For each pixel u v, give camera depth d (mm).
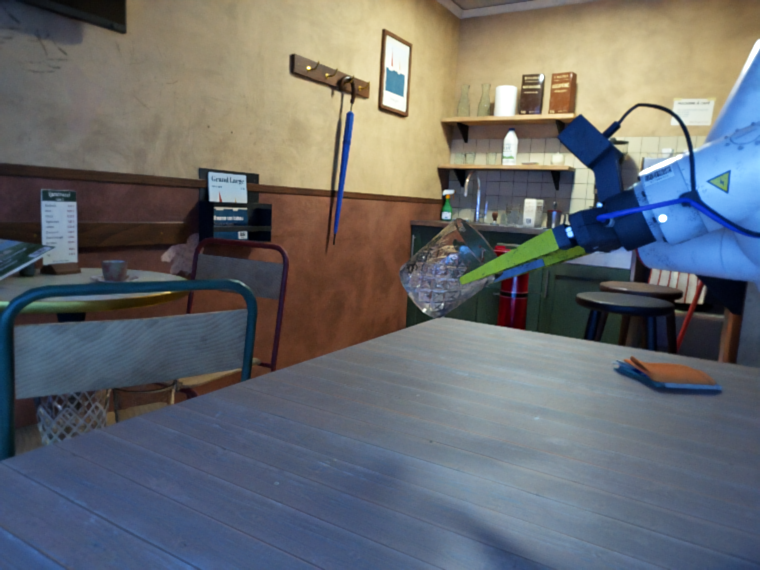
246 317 1115
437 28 3842
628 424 679
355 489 490
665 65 3473
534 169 3747
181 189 2203
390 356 926
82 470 498
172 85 2116
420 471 530
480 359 937
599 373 892
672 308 1829
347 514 450
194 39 2176
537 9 3836
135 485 477
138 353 999
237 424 616
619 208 559
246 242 2003
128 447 547
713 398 796
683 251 622
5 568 365
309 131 2822
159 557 385
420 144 3827
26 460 510
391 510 460
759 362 1545
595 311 1880
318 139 2890
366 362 884
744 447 628
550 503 484
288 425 621
